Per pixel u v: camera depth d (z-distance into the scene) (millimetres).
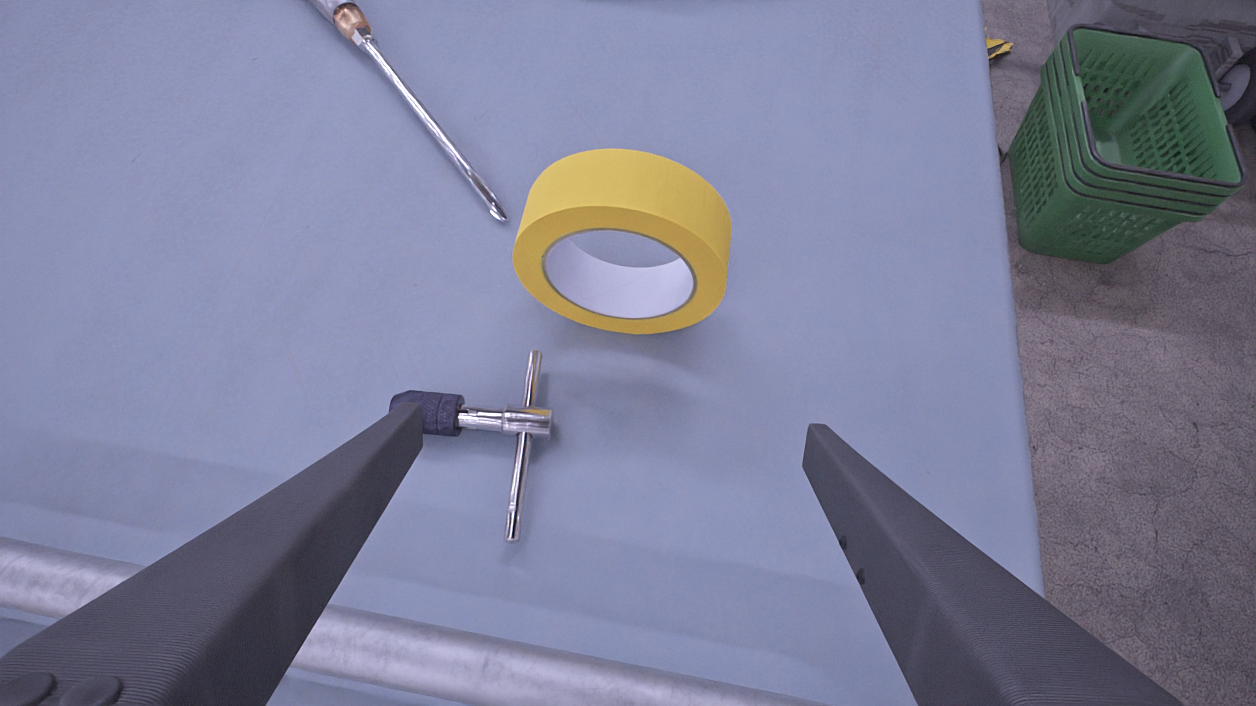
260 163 442
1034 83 1825
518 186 442
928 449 367
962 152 471
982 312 410
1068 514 1271
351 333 387
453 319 394
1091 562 1231
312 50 494
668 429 367
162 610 71
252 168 440
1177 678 1145
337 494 98
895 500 106
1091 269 1541
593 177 305
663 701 254
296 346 382
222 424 358
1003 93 1802
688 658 314
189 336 382
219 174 437
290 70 483
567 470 354
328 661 259
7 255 402
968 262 427
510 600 323
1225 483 1312
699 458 360
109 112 458
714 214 320
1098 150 1601
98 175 433
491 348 386
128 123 454
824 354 392
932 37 527
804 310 406
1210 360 1441
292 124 459
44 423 355
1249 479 1318
